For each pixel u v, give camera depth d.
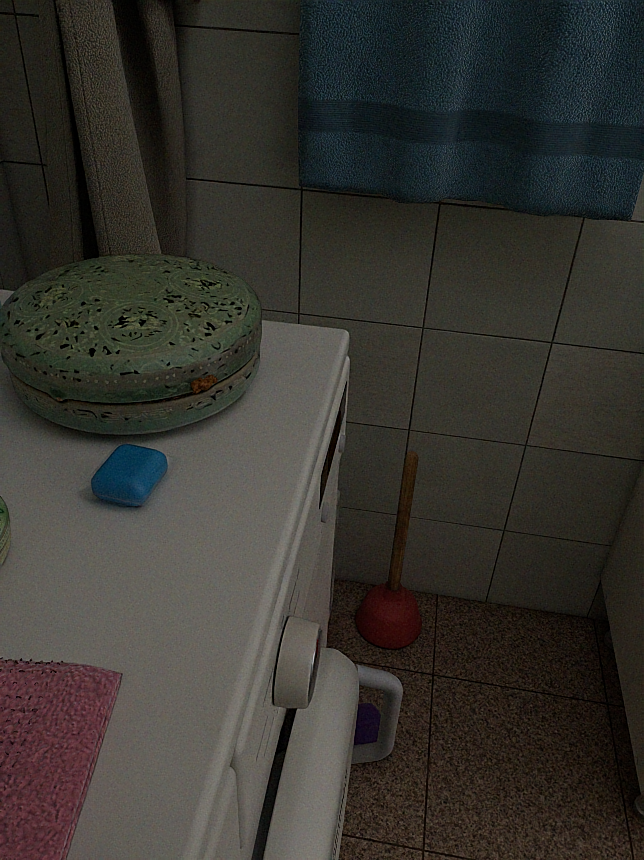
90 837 0.280
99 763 0.304
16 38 1.008
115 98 0.876
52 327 0.461
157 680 0.337
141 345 0.451
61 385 0.448
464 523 1.376
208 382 0.466
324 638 0.819
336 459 0.626
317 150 0.935
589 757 1.224
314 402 0.527
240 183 1.074
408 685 1.323
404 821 1.127
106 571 0.389
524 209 0.926
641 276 1.053
